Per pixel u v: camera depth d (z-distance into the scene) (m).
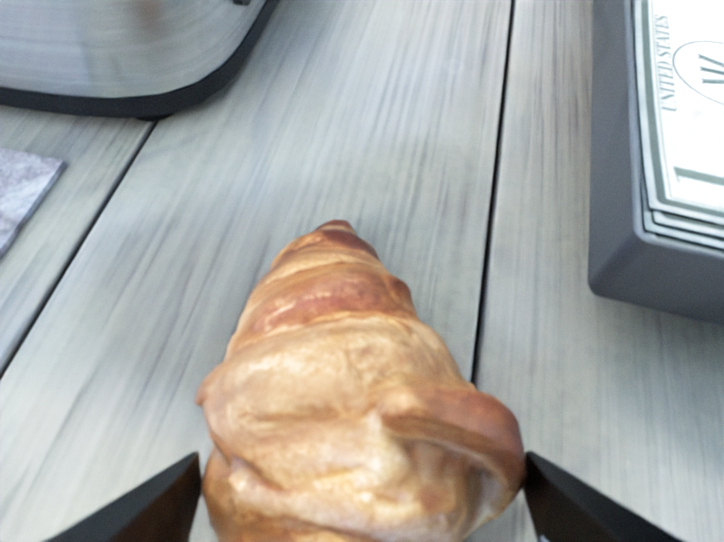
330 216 0.188
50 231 0.179
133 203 0.187
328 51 0.238
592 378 0.160
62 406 0.148
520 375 0.160
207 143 0.204
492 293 0.175
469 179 0.201
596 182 0.155
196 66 0.192
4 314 0.162
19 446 0.142
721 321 0.135
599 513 0.089
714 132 0.169
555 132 0.217
